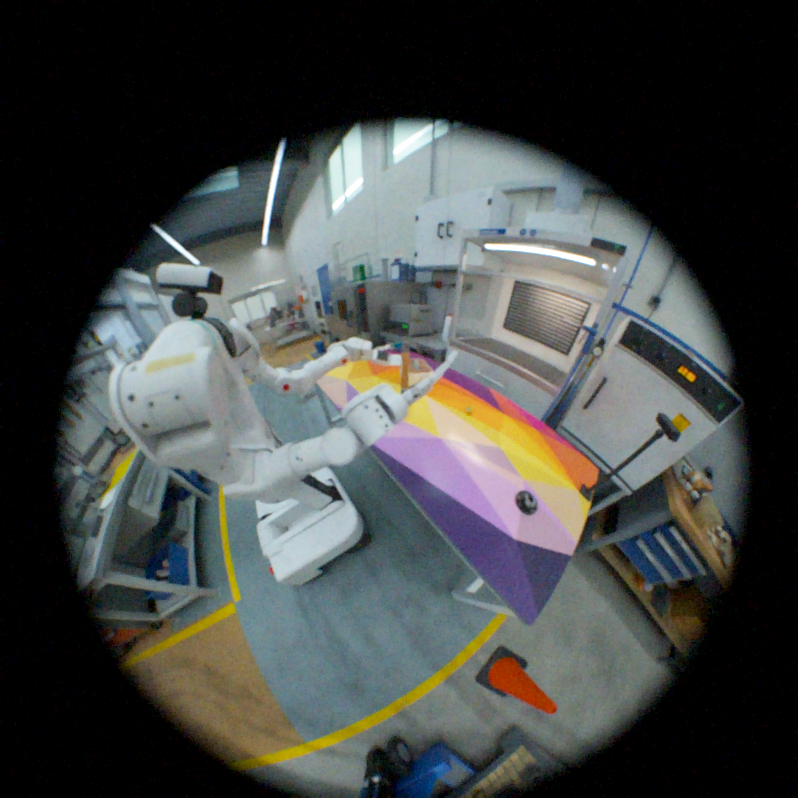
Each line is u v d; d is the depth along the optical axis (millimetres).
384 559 1012
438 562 999
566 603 731
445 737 313
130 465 379
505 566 359
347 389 838
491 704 421
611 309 428
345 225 1282
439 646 688
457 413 714
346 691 502
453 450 586
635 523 479
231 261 2294
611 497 629
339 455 333
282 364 3206
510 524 425
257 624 667
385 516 1188
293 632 686
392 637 726
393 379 897
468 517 443
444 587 904
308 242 2089
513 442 618
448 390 833
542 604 288
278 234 2505
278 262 3373
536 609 283
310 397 2146
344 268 1937
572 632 597
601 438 586
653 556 363
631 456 283
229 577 813
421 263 998
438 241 756
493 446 602
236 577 826
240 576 837
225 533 1008
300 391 619
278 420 1864
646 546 407
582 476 518
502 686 427
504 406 771
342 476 1382
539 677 469
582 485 480
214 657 431
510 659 567
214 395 138
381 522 1161
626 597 606
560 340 805
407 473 528
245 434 350
